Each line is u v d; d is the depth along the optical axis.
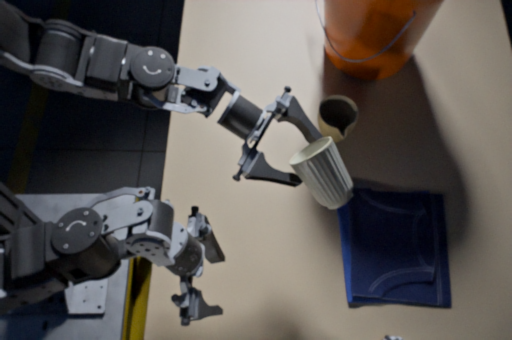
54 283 0.618
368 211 0.940
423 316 0.865
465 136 1.014
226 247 0.924
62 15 2.117
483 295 0.878
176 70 0.741
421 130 1.022
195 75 0.745
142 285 1.470
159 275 0.904
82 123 1.888
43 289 0.623
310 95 1.063
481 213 0.943
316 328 0.860
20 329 1.107
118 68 0.727
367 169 0.987
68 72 0.726
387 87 1.068
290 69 1.093
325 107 0.989
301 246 0.922
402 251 0.906
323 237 0.929
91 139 1.858
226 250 0.922
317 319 0.866
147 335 0.860
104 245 0.619
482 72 1.080
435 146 1.006
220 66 1.100
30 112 1.913
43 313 1.112
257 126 0.764
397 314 0.867
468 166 0.985
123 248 0.669
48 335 1.101
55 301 1.116
